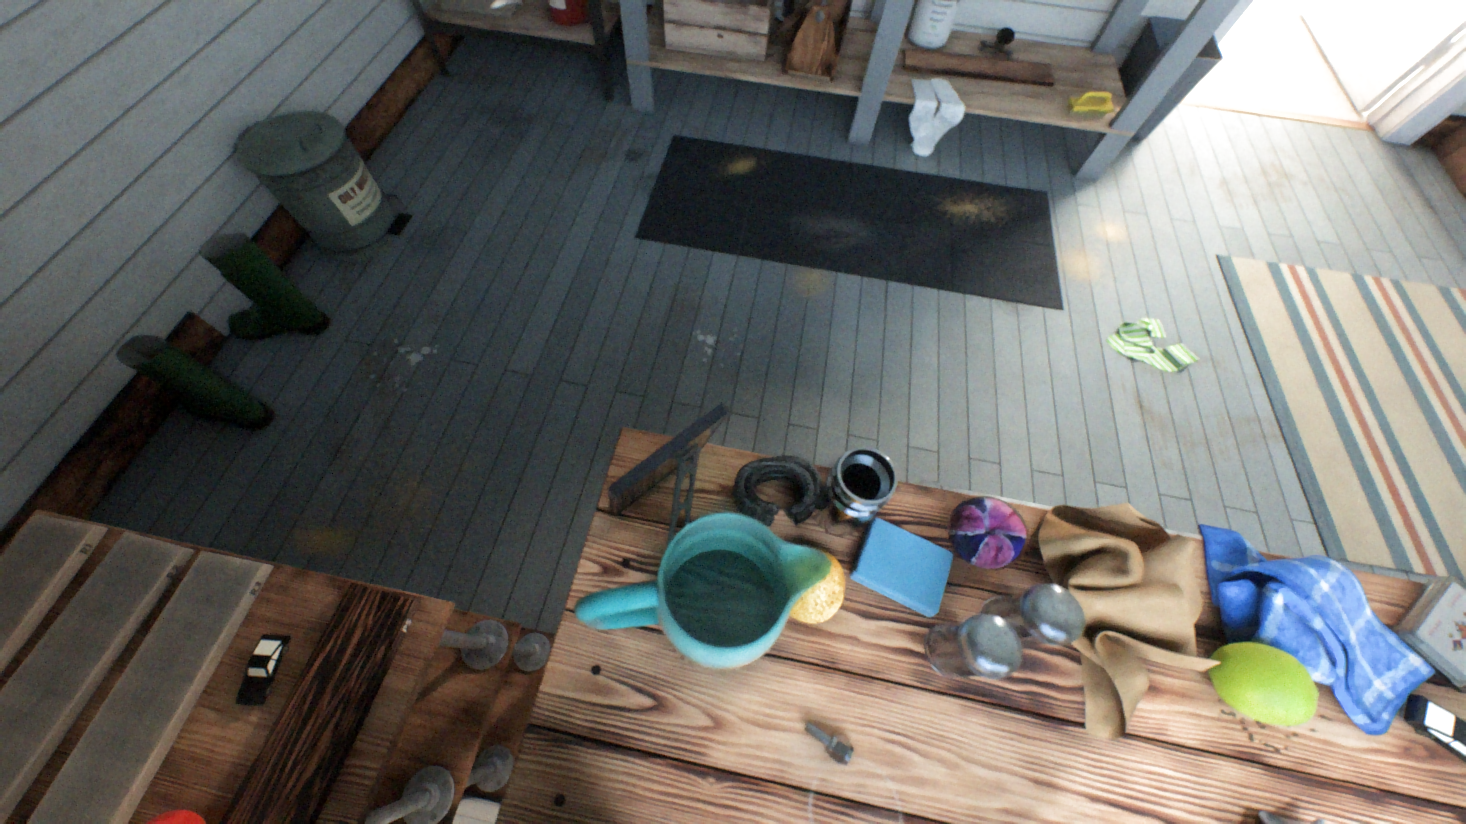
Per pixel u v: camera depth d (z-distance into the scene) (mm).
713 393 1643
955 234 1988
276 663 640
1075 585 517
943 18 2094
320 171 1575
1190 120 2371
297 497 1453
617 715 499
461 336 1718
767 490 608
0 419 1219
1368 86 2396
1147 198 2119
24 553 686
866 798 474
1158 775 488
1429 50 2182
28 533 699
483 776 1018
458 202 2005
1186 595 526
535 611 1332
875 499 503
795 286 1855
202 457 1500
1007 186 2123
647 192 2059
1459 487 1555
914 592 538
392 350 1685
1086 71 2152
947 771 485
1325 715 515
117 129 1328
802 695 511
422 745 863
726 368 1687
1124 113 1921
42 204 1221
